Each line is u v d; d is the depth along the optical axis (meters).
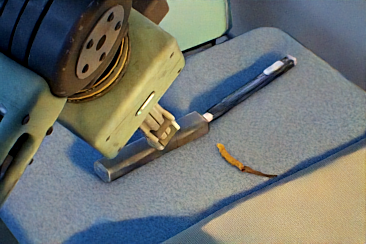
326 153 0.951
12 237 2.094
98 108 0.599
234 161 0.942
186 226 0.888
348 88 1.022
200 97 1.020
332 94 1.016
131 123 0.629
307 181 0.919
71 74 0.508
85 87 0.566
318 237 0.869
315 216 0.887
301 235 0.871
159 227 0.889
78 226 0.894
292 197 0.905
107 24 0.513
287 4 1.180
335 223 0.880
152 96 0.628
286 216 0.888
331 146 0.958
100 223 0.895
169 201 0.912
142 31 0.605
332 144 0.960
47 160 0.960
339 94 1.015
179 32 1.076
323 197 0.904
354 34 1.091
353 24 1.085
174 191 0.922
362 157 0.940
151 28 0.605
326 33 1.135
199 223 0.886
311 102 1.008
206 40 1.101
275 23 1.219
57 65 0.494
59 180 0.938
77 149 0.969
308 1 1.141
